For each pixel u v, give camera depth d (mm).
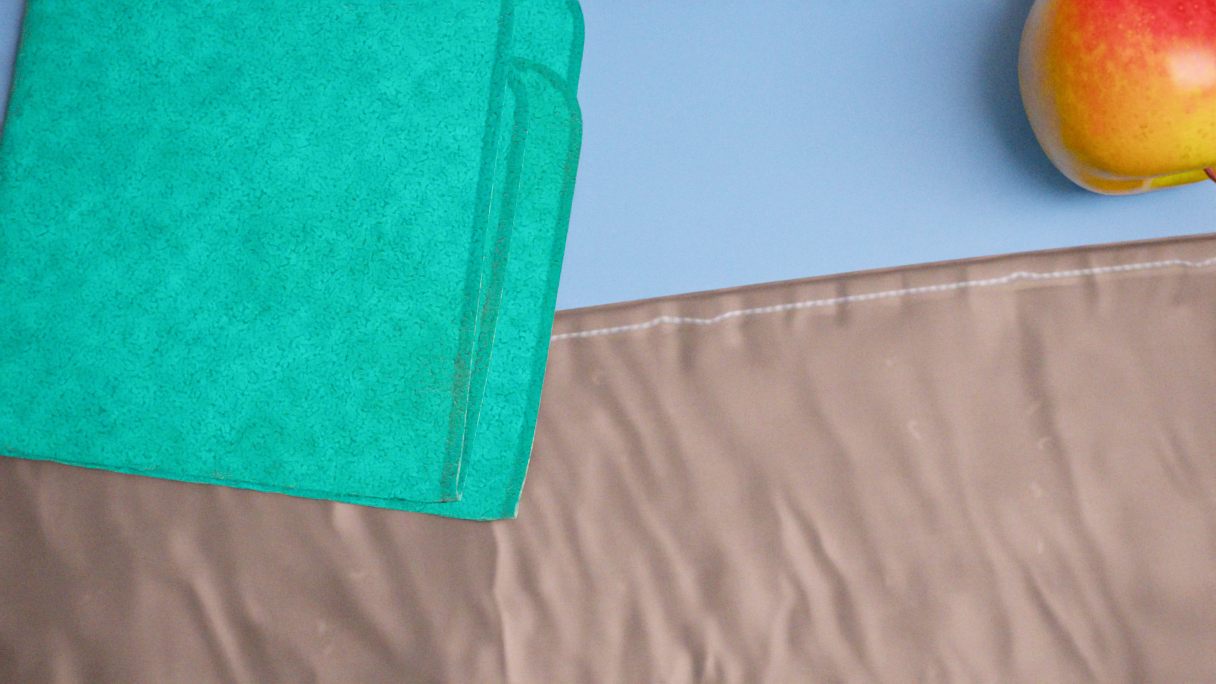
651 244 810
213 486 794
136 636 785
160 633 785
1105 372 803
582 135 812
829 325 805
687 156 815
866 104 819
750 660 786
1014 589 790
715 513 794
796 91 820
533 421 794
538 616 787
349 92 810
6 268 797
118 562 789
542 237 806
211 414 790
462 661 782
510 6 819
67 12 812
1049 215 813
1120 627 788
